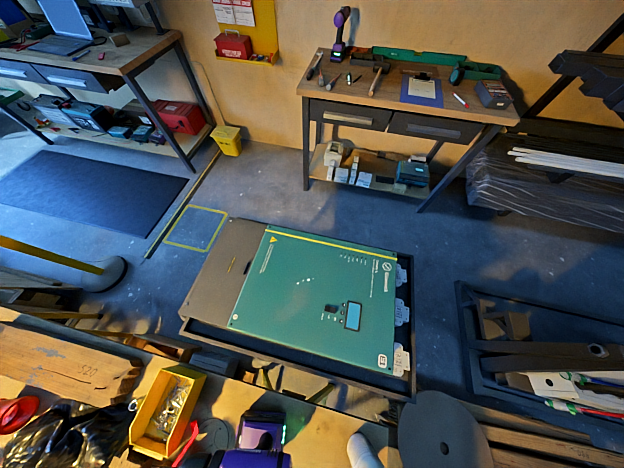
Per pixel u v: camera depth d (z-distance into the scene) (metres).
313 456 0.493
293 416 0.529
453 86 1.121
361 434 0.505
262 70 1.606
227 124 2.145
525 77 1.274
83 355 0.558
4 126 2.315
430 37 1.222
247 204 1.808
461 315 1.330
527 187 1.264
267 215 1.752
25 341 0.573
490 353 1.258
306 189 1.875
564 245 1.645
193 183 1.923
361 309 0.506
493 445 0.858
